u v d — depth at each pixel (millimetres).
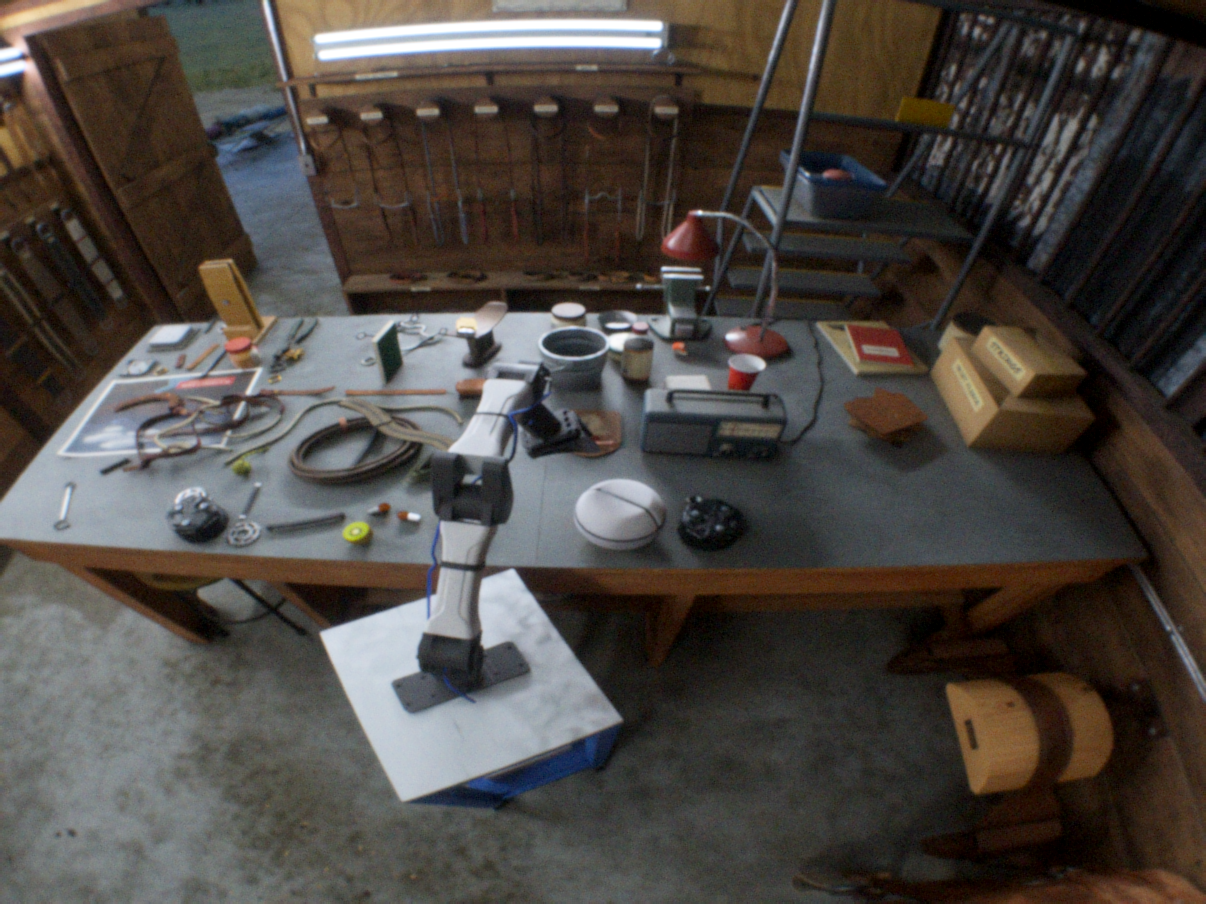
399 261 2771
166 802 1437
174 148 2736
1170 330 1105
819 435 1343
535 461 1275
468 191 2436
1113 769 1075
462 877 1350
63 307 2336
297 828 1423
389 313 3016
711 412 1175
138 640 1842
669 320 1581
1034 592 1371
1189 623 971
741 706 1745
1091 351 1295
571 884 1344
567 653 927
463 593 791
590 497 1050
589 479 1239
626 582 1185
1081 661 1272
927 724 1671
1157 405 1102
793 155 1360
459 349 1573
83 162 2141
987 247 1688
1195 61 842
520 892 1324
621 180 2312
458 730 828
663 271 1599
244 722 1657
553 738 822
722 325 1672
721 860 1391
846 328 1645
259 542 1108
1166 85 933
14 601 1914
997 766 962
